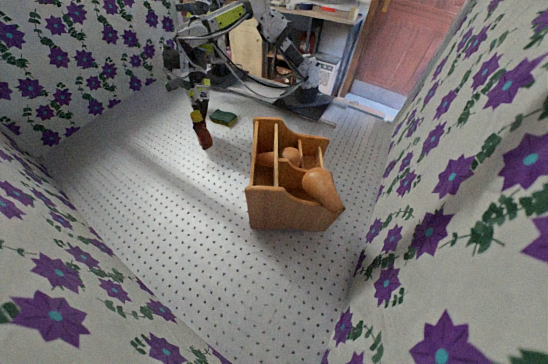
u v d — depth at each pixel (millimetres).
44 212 327
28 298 141
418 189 329
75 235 362
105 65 749
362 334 267
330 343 348
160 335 267
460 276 158
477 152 207
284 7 1481
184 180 598
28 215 265
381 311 256
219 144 690
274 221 446
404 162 461
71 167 640
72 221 418
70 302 184
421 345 158
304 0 1613
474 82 266
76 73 666
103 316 209
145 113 819
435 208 253
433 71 513
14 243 184
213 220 518
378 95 2023
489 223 151
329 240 491
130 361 173
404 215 337
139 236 491
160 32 884
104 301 240
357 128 741
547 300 88
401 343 185
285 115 788
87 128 774
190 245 478
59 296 178
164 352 232
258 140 480
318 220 427
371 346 231
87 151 687
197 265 450
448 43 456
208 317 387
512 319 98
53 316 148
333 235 490
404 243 292
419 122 473
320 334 366
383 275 305
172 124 765
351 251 465
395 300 239
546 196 109
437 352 137
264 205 373
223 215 527
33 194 351
